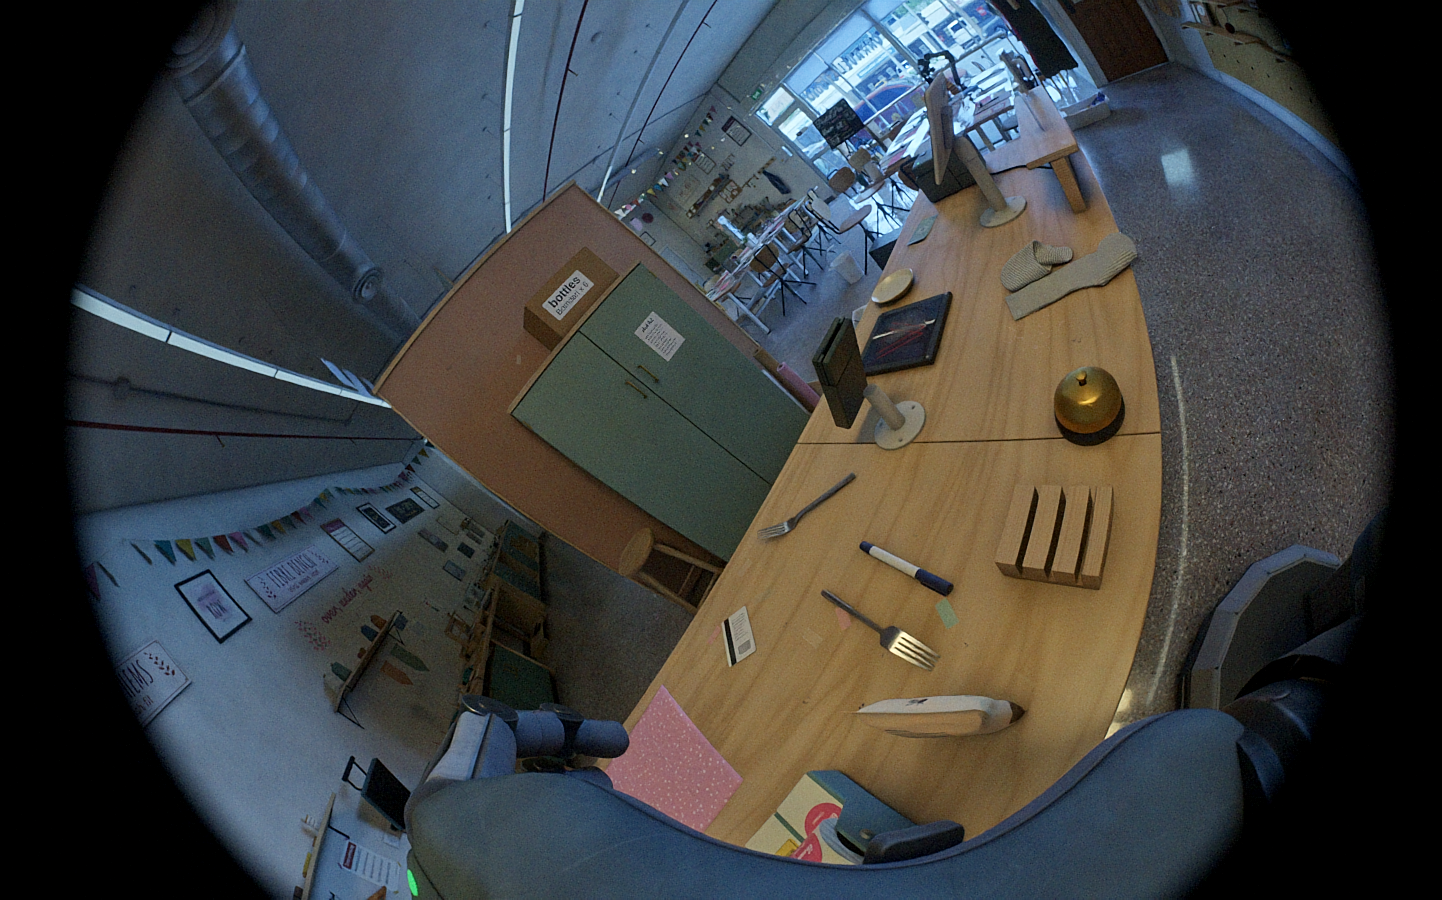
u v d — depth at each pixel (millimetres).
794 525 567
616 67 3138
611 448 1526
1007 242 556
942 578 329
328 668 1156
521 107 2515
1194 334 651
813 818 189
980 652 245
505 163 2673
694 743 389
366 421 3782
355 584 2184
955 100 2282
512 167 3307
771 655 425
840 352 454
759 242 4811
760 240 4892
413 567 3395
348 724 930
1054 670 181
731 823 259
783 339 3965
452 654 2557
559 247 1865
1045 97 482
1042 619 219
